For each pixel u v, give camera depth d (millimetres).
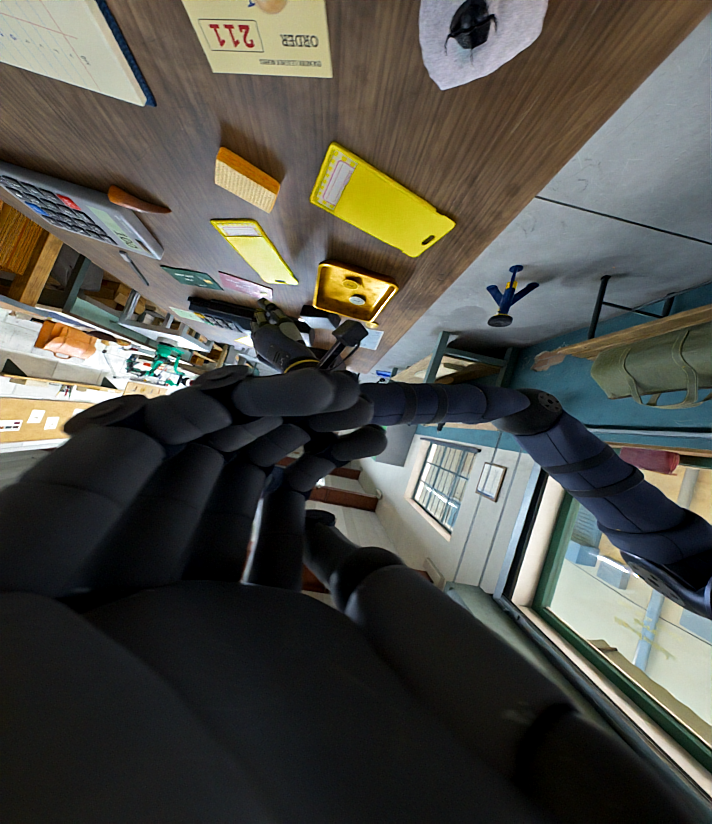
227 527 62
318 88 157
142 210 286
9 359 1929
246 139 196
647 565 336
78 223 332
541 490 1546
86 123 210
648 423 1167
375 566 65
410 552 2832
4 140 243
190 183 249
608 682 1080
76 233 385
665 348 921
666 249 1010
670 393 1128
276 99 167
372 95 155
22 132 230
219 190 250
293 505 84
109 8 141
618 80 129
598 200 880
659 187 805
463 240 250
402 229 249
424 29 120
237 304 538
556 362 1818
